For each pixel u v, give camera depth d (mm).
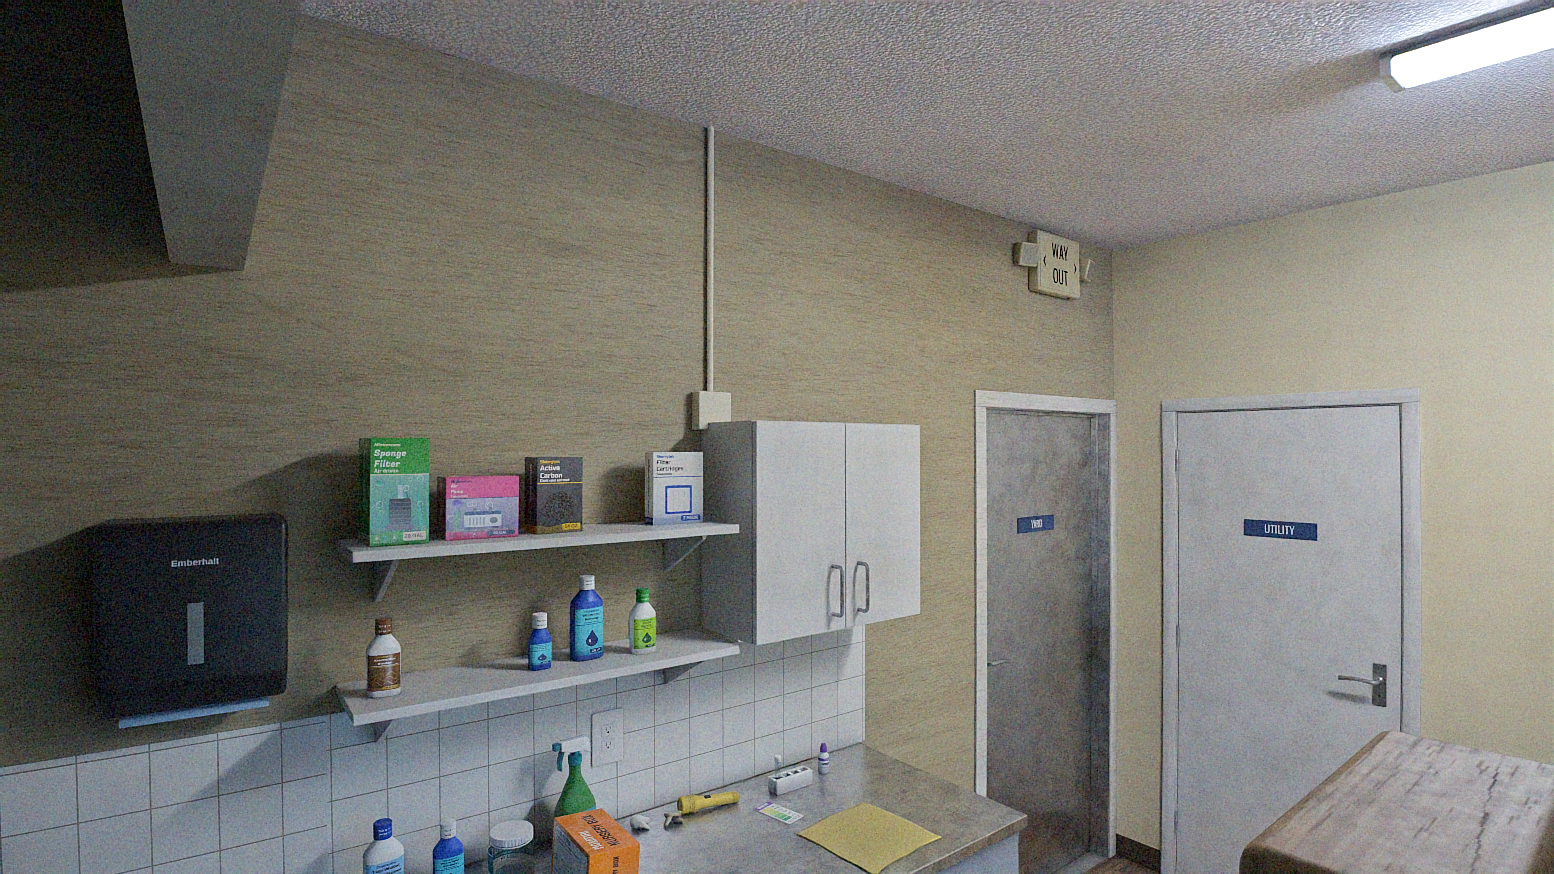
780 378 2271
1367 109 1952
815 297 2360
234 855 1427
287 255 1510
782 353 2277
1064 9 1533
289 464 1507
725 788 2106
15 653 1245
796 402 2306
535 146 1828
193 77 694
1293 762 2824
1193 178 2499
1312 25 1563
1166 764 3197
